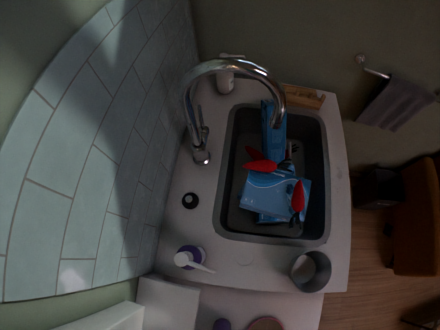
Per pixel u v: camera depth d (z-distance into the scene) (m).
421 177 0.856
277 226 0.633
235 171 0.713
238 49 0.622
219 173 0.559
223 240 0.493
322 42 0.513
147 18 0.274
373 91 0.578
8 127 0.106
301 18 0.455
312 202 0.592
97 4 0.165
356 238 1.220
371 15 0.356
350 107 0.756
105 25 0.187
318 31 0.480
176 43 0.427
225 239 0.494
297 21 0.469
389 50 0.433
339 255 0.451
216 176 0.558
